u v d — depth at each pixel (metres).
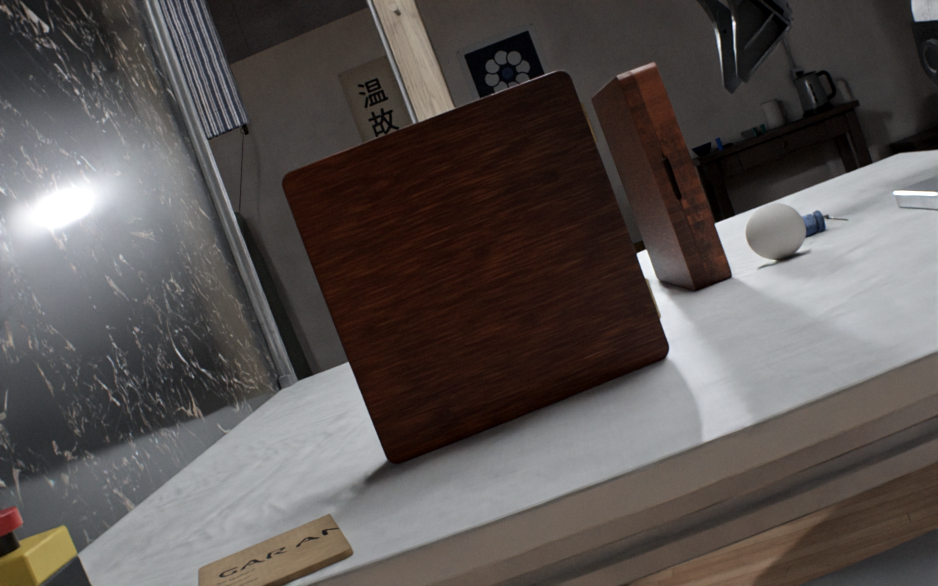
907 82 6.208
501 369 0.814
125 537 0.925
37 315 1.016
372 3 2.638
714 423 0.595
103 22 1.489
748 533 0.579
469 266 0.809
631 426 0.661
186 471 1.202
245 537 0.754
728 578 2.494
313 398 1.445
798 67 6.189
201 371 1.410
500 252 0.810
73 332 1.081
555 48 6.297
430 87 2.613
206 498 0.975
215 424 1.390
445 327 0.809
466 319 0.810
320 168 0.797
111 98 1.424
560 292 0.815
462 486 0.673
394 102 6.369
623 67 6.288
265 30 6.369
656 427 0.636
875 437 0.572
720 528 0.580
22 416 0.920
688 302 1.047
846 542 2.418
